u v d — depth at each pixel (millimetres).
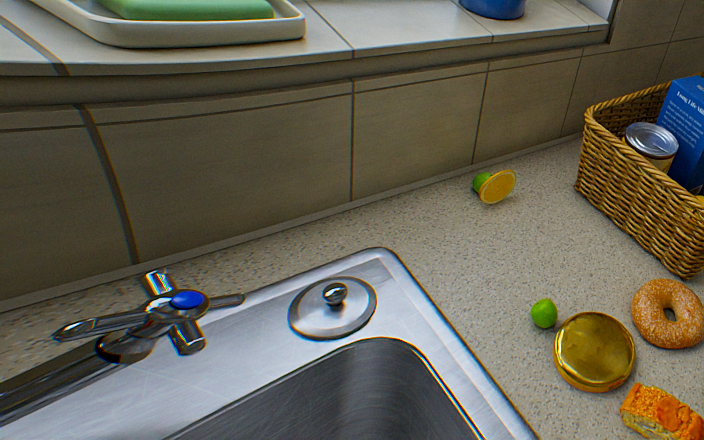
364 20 555
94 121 421
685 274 674
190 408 430
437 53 589
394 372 523
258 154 501
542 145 809
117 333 385
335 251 561
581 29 725
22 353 452
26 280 467
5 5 427
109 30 410
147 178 459
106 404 429
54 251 462
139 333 381
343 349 486
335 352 481
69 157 428
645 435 505
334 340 487
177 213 489
